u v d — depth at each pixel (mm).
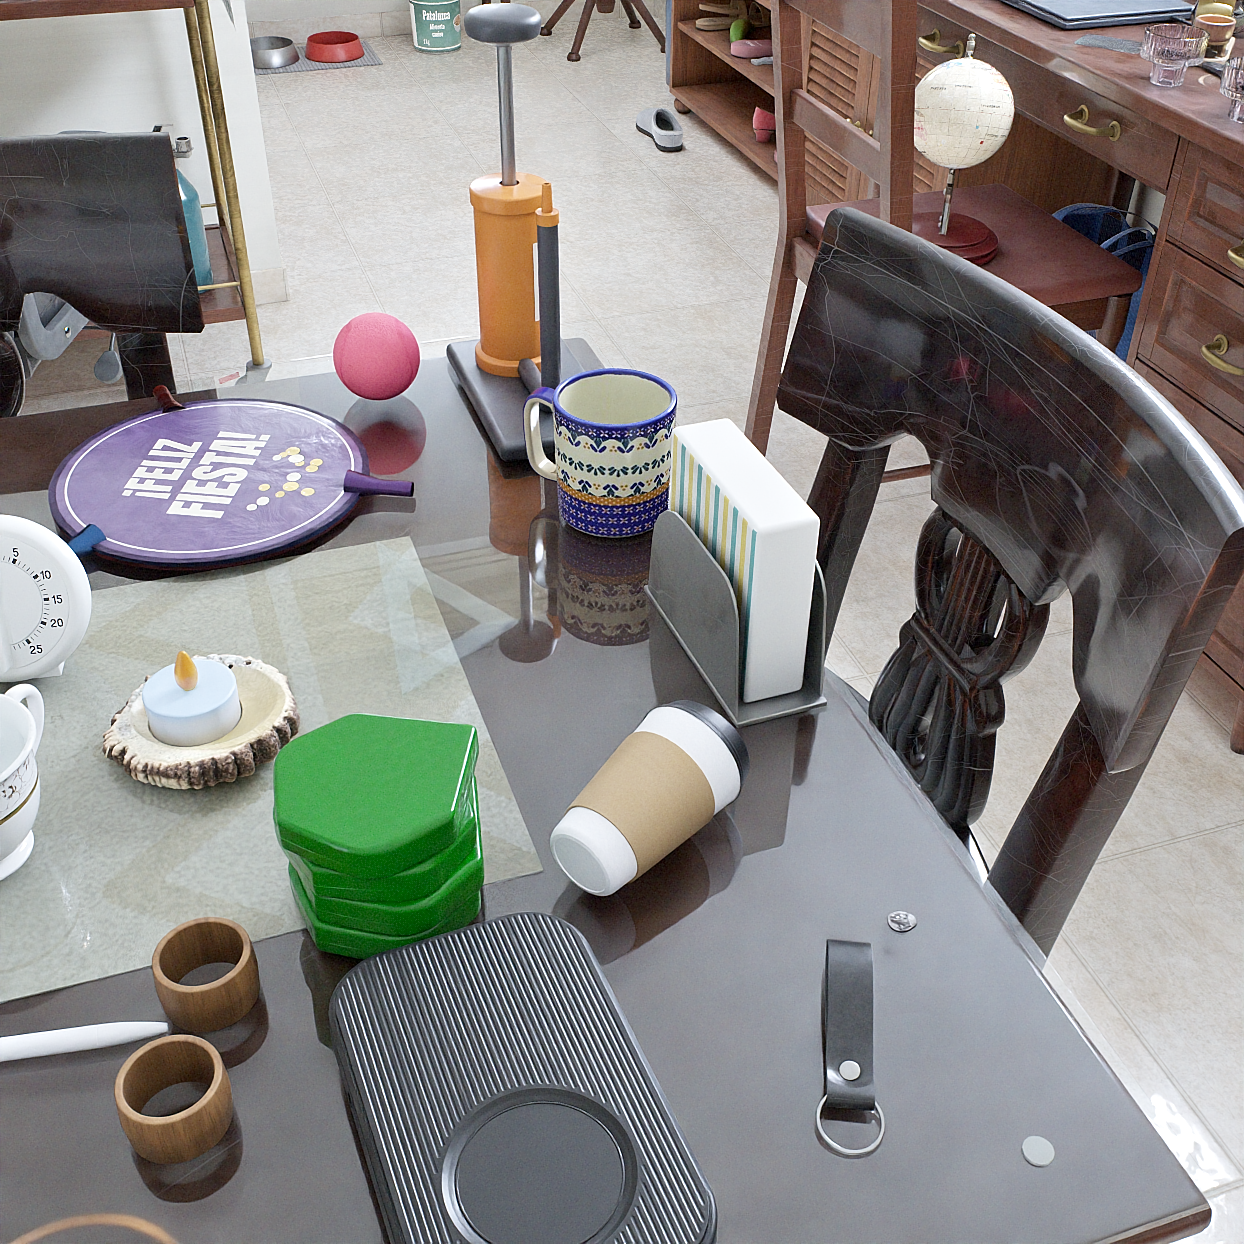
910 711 1074
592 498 978
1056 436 895
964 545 987
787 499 799
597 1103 590
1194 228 1806
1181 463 770
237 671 852
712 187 3678
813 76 3206
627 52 4676
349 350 1114
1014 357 931
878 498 2465
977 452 970
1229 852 1795
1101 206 2589
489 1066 604
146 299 1218
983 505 967
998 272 2093
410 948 655
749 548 788
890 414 1041
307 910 696
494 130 4027
